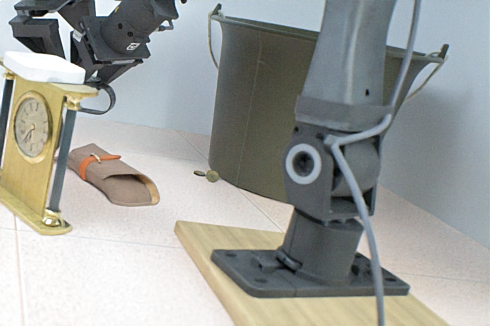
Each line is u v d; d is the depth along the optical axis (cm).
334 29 53.4
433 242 79.4
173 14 77.9
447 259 74.3
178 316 50.5
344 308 53.6
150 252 61.6
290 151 56.1
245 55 82.9
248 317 49.2
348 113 52.5
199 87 114.3
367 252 71.9
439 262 72.8
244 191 86.7
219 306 53.3
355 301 55.3
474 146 85.2
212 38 111.6
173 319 49.9
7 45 108.4
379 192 98.5
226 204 79.9
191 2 109.2
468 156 86.0
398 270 68.2
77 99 58.3
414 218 88.2
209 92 114.8
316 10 111.8
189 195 80.9
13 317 46.3
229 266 55.7
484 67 85.4
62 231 61.8
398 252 73.7
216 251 58.4
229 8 110.2
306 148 54.6
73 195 73.5
